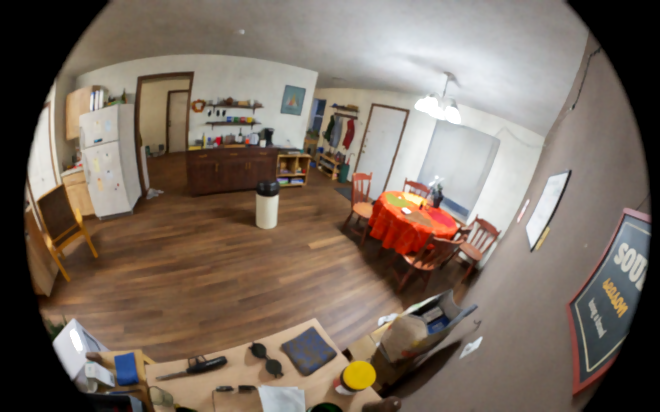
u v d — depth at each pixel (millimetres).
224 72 2125
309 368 447
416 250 1888
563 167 461
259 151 2928
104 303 655
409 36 989
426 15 631
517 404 86
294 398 354
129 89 1178
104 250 1047
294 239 2394
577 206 246
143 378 216
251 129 2999
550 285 251
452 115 1543
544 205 620
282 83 2830
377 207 2280
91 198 1053
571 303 126
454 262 2694
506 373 186
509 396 120
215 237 2015
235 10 741
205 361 352
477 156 2342
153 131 3652
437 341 769
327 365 478
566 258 227
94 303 563
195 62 1717
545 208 583
